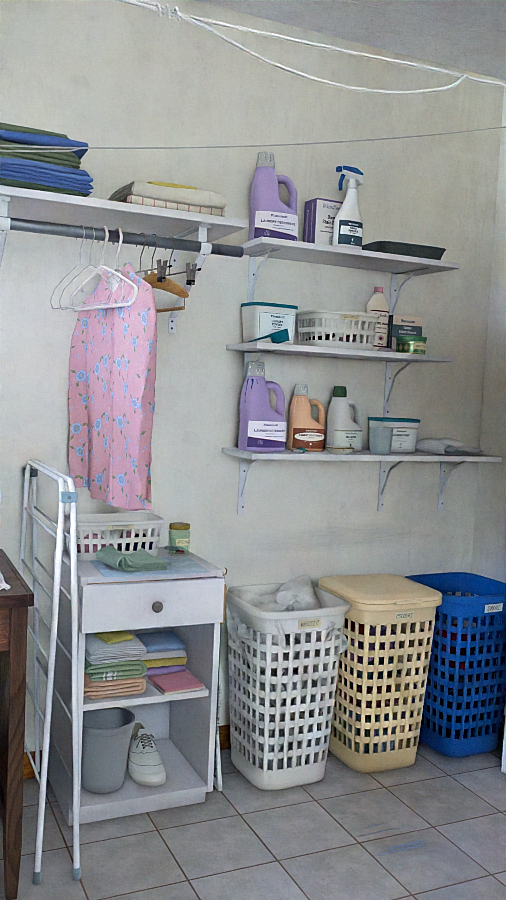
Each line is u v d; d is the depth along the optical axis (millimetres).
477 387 3168
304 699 2823
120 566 2270
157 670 2512
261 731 2603
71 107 2448
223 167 2662
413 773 2732
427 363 3061
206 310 2682
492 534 3125
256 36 2668
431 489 3121
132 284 2109
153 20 2525
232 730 2715
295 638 2619
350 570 3003
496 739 2932
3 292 2415
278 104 2721
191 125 2605
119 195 2377
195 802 2465
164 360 2638
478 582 3120
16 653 1909
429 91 1047
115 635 2357
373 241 2918
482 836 2358
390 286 2964
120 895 2009
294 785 2593
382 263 2760
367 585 2788
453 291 3080
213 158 2645
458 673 2815
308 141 2778
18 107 2386
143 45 2520
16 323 2439
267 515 2842
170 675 2465
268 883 2084
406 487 3072
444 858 2235
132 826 2322
